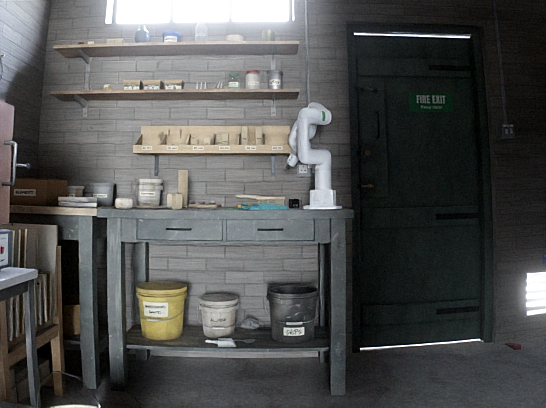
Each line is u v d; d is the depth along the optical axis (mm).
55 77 2911
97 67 2924
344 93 2929
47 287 1967
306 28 2955
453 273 2902
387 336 2842
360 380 2307
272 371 2470
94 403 1939
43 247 2056
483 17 3020
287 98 2883
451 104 3052
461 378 2231
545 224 2838
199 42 2728
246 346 2256
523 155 2897
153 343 2257
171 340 2322
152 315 2327
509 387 2042
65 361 2456
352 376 2370
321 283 2666
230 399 2084
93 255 2217
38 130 2849
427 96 3056
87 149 2852
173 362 2579
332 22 2991
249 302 2747
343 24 2991
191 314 2730
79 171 2833
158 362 2566
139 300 2385
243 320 2628
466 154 3009
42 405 1847
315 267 2782
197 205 2666
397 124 3027
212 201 2699
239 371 2467
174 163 2851
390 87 3059
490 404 1881
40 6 2821
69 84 2906
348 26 3042
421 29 3050
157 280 2753
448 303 2856
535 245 2819
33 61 2762
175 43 2725
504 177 2876
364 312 2842
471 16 3019
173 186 2832
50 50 2935
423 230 2937
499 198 2857
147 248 2728
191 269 2767
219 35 2966
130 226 2225
